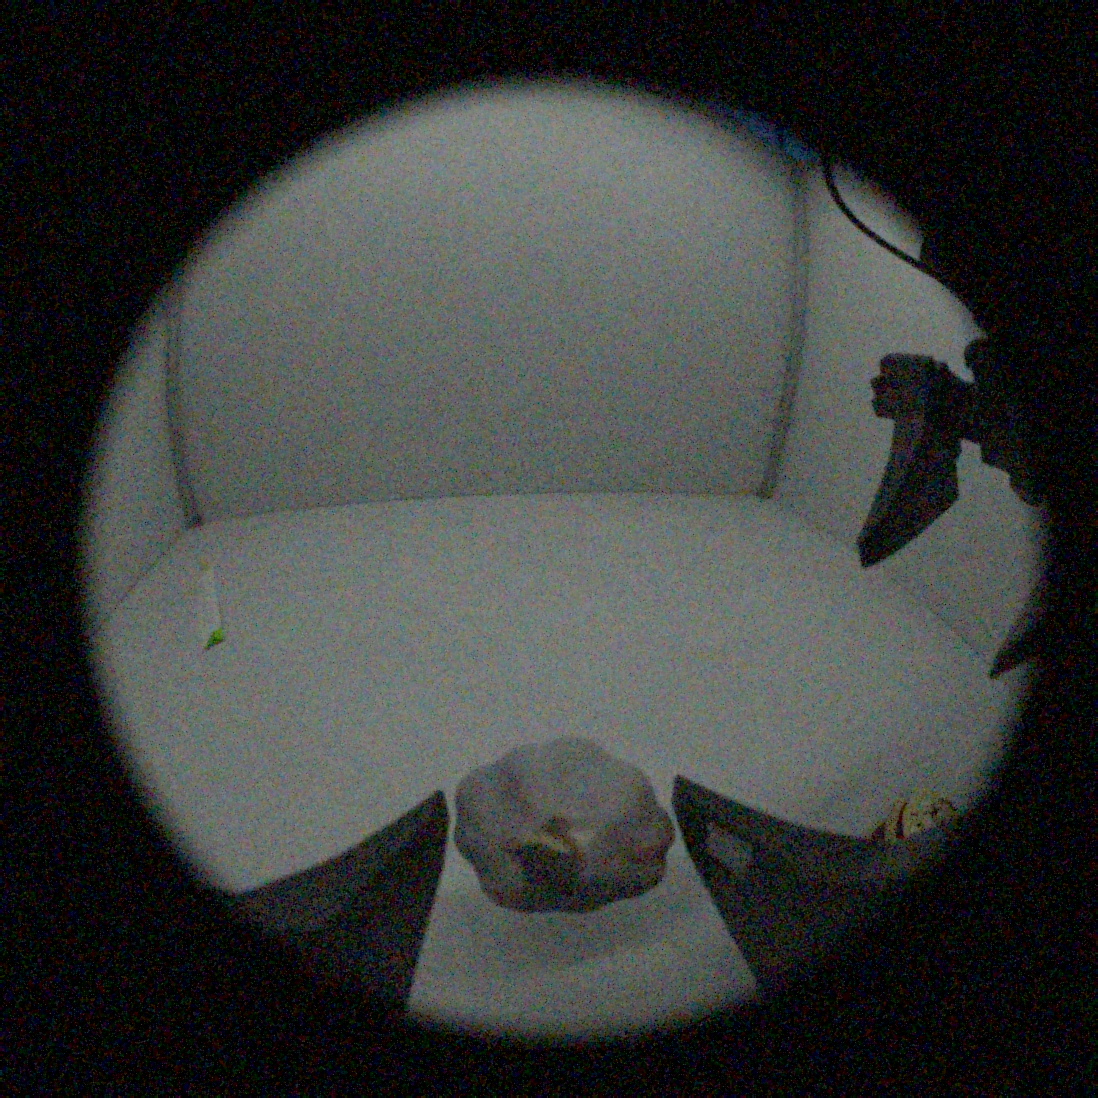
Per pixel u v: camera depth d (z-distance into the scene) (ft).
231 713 0.576
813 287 1.611
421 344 1.468
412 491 1.833
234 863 0.274
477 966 0.275
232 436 1.310
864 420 1.593
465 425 1.745
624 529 1.705
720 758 0.678
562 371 1.737
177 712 0.490
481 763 0.646
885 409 0.347
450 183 1.012
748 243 1.495
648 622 1.101
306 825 0.427
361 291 1.221
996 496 0.772
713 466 2.297
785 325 1.865
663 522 1.830
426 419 1.668
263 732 0.572
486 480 1.928
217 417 1.216
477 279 1.371
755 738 0.720
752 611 1.186
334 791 0.515
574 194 1.199
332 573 1.168
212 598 0.891
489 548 1.432
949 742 0.550
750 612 1.180
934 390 0.208
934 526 1.218
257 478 1.483
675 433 2.096
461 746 0.675
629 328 1.694
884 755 0.600
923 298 0.838
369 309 1.288
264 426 1.371
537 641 0.989
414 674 0.831
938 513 0.260
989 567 0.850
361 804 0.509
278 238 0.844
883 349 1.286
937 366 0.200
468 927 0.343
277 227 0.798
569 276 1.471
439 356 1.526
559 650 0.965
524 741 0.706
